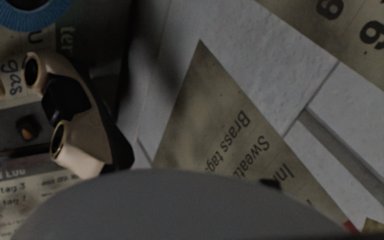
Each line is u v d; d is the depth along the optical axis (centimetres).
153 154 47.6
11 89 45.8
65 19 39.9
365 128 20.2
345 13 19.6
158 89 42.3
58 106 35.1
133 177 6.4
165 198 5.5
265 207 5.3
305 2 21.7
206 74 32.5
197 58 33.2
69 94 36.7
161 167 45.6
